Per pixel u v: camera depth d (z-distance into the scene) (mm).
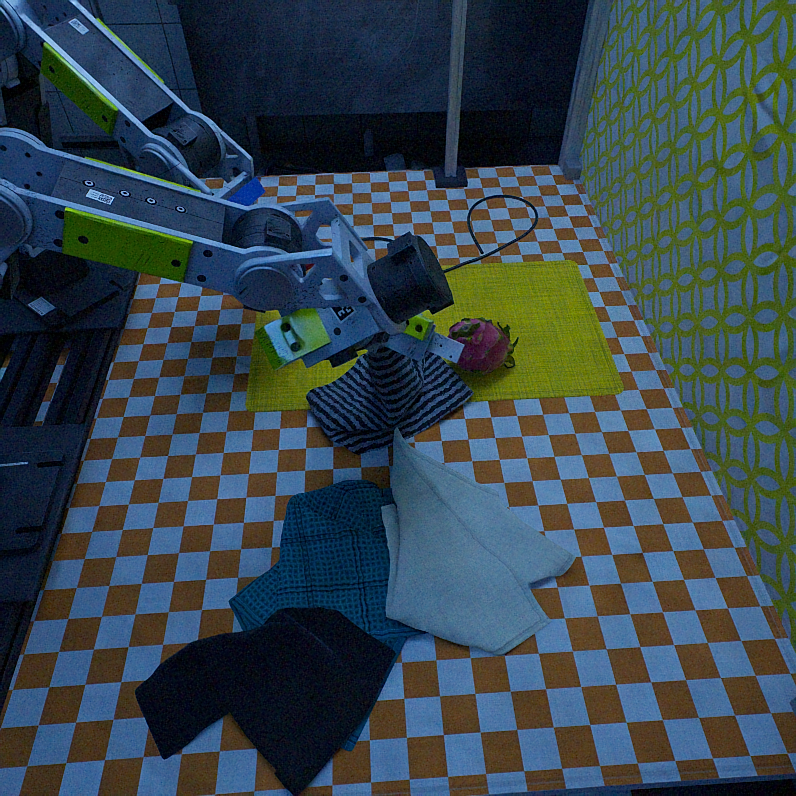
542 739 623
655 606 707
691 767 607
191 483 813
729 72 738
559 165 1290
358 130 2359
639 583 724
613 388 908
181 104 681
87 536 767
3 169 483
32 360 897
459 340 848
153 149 647
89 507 792
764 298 693
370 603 698
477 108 1690
